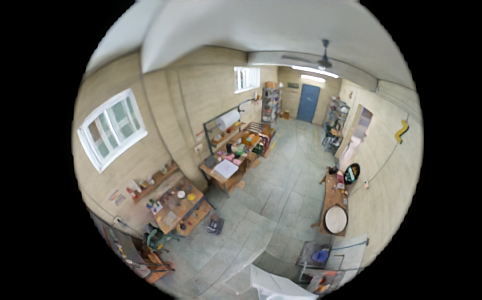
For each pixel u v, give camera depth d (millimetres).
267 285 288
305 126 5009
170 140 1282
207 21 209
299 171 2785
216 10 148
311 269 557
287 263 887
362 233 414
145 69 539
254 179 2659
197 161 1985
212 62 1528
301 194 2187
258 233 1528
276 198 2179
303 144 3808
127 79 516
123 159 683
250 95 3078
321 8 72
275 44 1383
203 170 2131
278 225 1638
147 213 974
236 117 2240
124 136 1461
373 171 900
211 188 2409
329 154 3252
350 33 109
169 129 1227
